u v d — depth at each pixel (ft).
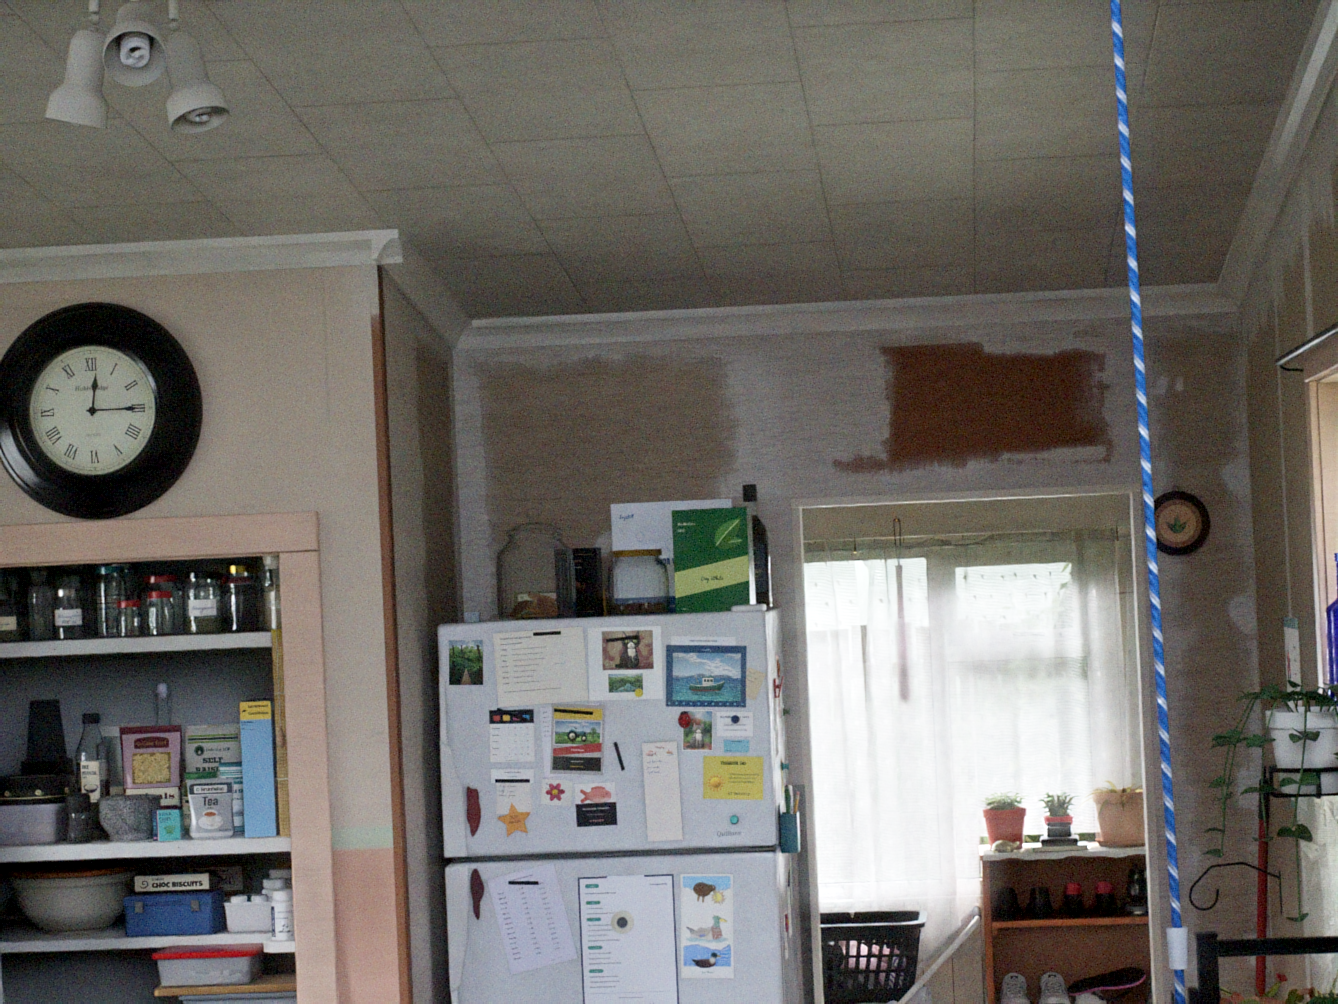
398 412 23.562
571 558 24.747
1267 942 10.858
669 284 24.955
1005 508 33.027
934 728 33.429
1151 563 10.898
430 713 24.370
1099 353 25.848
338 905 22.909
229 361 23.024
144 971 25.681
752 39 18.327
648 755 23.810
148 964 25.679
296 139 20.199
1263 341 24.062
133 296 23.087
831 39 18.381
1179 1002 10.886
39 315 23.141
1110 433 25.832
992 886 33.088
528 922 23.883
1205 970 10.864
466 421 26.257
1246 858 25.701
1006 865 33.080
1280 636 23.788
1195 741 25.746
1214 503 25.758
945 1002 33.158
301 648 22.892
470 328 26.087
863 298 25.747
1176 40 18.643
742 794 23.767
